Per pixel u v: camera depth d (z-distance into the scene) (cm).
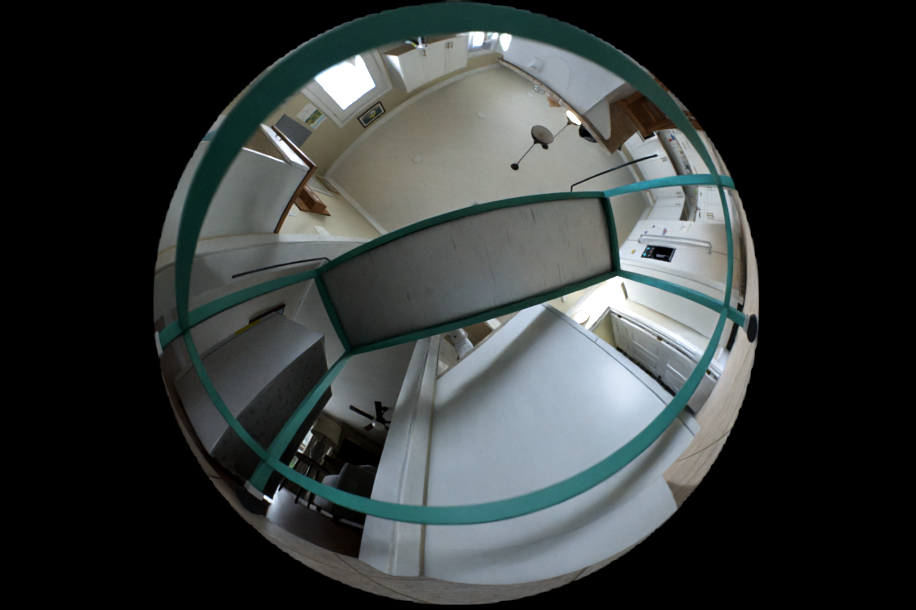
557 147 185.7
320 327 267.2
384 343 62.1
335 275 56.7
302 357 56.9
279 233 54.0
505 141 187.6
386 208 217.1
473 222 53.4
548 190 211.9
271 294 152.7
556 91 37.0
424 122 174.0
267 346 47.4
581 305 256.8
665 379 105.4
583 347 37.5
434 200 217.1
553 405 32.7
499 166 202.1
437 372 90.6
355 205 208.3
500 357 62.9
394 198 213.3
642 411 14.9
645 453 8.9
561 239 55.1
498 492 22.4
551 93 39.9
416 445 44.0
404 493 26.4
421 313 61.9
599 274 59.1
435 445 47.9
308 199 87.9
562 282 59.8
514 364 54.4
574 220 52.8
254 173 19.9
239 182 16.0
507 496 20.4
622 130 40.5
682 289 23.4
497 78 132.9
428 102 158.4
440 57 63.5
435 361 96.5
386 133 176.5
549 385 38.0
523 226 53.9
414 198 215.0
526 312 71.4
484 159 198.7
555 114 159.3
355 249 51.9
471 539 12.9
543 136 118.0
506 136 184.4
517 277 59.0
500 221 53.4
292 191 44.4
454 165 201.5
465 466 34.0
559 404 31.6
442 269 57.7
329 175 189.2
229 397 17.2
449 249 55.9
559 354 42.7
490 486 24.8
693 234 49.9
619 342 211.5
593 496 9.9
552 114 160.2
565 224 53.4
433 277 58.4
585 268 58.3
